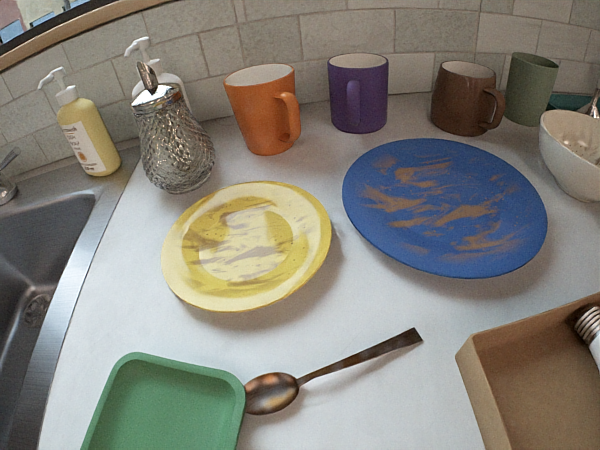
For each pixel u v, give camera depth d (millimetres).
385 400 183
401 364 198
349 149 391
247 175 374
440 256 241
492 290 227
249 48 428
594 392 150
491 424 142
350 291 246
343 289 248
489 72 364
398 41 438
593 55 438
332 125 442
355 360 197
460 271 222
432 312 223
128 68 417
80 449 154
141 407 189
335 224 300
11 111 413
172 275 254
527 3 380
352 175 320
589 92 502
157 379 203
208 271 266
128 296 263
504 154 356
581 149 312
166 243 282
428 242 260
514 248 234
